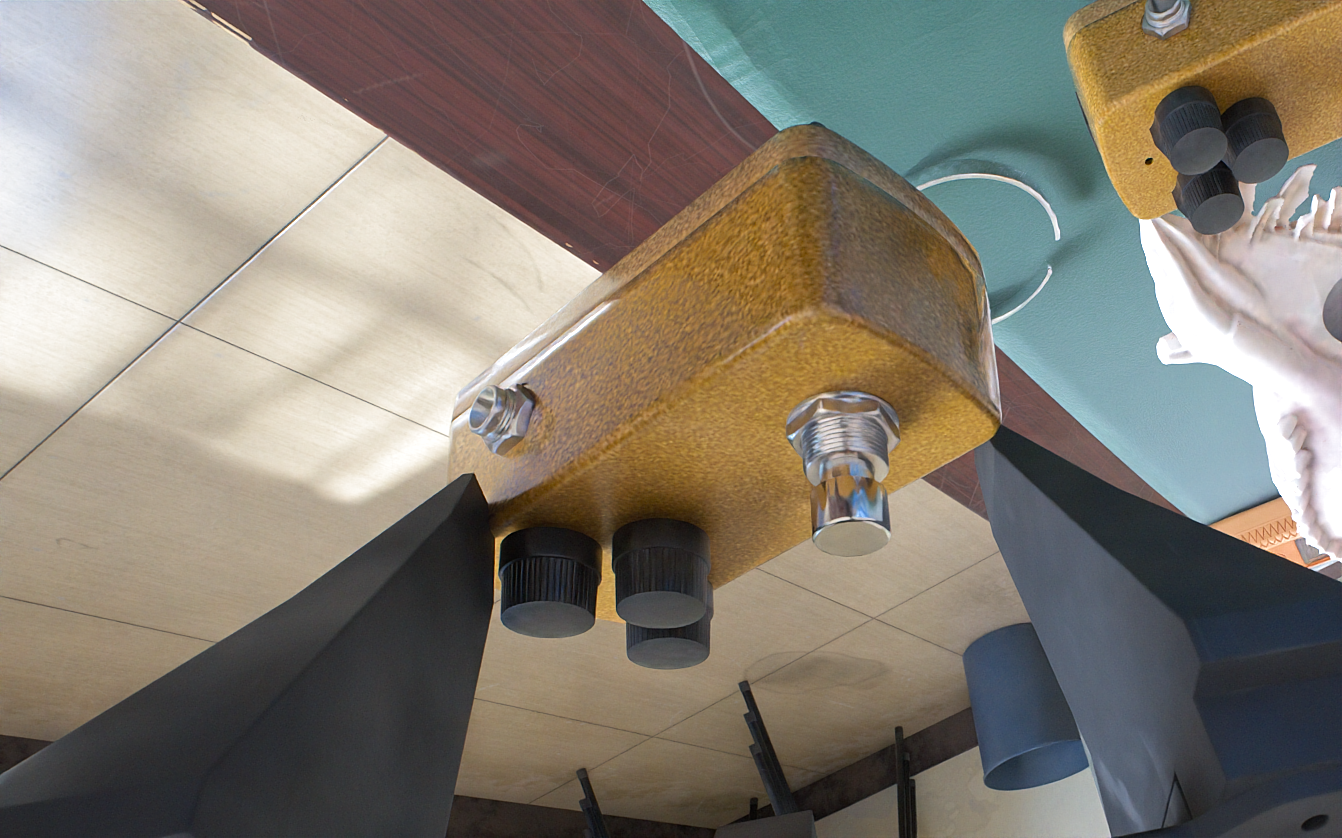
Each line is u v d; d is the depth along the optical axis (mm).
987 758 2275
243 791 104
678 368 147
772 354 141
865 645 2250
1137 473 467
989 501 178
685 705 2264
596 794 2545
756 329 139
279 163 1025
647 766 2485
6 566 1384
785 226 141
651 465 159
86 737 105
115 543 1402
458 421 182
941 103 280
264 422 1294
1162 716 130
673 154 272
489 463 172
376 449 1383
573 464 158
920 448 165
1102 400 413
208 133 983
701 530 173
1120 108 246
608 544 176
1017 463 160
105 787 98
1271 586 124
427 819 141
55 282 1068
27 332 1107
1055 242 334
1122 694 141
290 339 1201
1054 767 2452
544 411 166
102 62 909
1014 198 314
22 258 1037
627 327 158
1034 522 157
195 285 1112
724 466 162
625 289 161
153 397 1219
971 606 2227
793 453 161
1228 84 247
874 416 151
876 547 151
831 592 2019
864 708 2535
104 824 95
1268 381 328
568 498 163
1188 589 124
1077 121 296
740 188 150
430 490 1477
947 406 156
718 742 2476
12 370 1140
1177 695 123
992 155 298
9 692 1610
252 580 1539
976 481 439
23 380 1154
